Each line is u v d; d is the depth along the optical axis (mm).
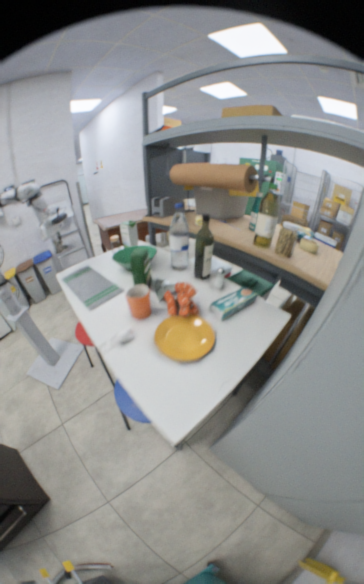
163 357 508
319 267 619
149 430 999
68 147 1204
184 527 590
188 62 602
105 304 675
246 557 416
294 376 221
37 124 739
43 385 1154
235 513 634
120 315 630
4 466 503
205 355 513
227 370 478
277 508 617
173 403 414
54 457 799
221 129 450
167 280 760
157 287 721
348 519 205
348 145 214
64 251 2028
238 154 3050
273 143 502
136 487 749
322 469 244
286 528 508
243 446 493
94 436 942
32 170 1109
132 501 687
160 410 401
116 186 2897
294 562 309
